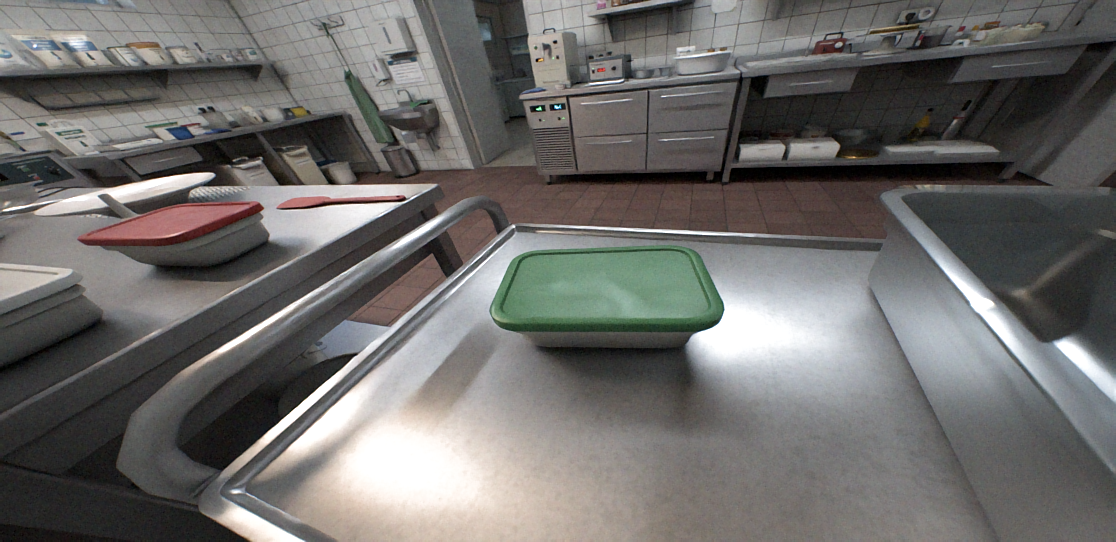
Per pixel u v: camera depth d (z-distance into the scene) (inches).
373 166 161.70
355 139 152.24
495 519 8.19
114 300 16.07
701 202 91.33
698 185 102.56
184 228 16.64
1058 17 75.75
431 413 10.99
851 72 73.86
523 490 8.68
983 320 6.70
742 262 16.38
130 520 13.69
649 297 11.07
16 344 12.29
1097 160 68.70
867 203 79.82
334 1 116.11
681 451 9.07
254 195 31.08
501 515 8.25
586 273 12.73
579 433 9.83
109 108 103.91
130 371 12.78
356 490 9.15
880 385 10.05
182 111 118.69
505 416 10.59
